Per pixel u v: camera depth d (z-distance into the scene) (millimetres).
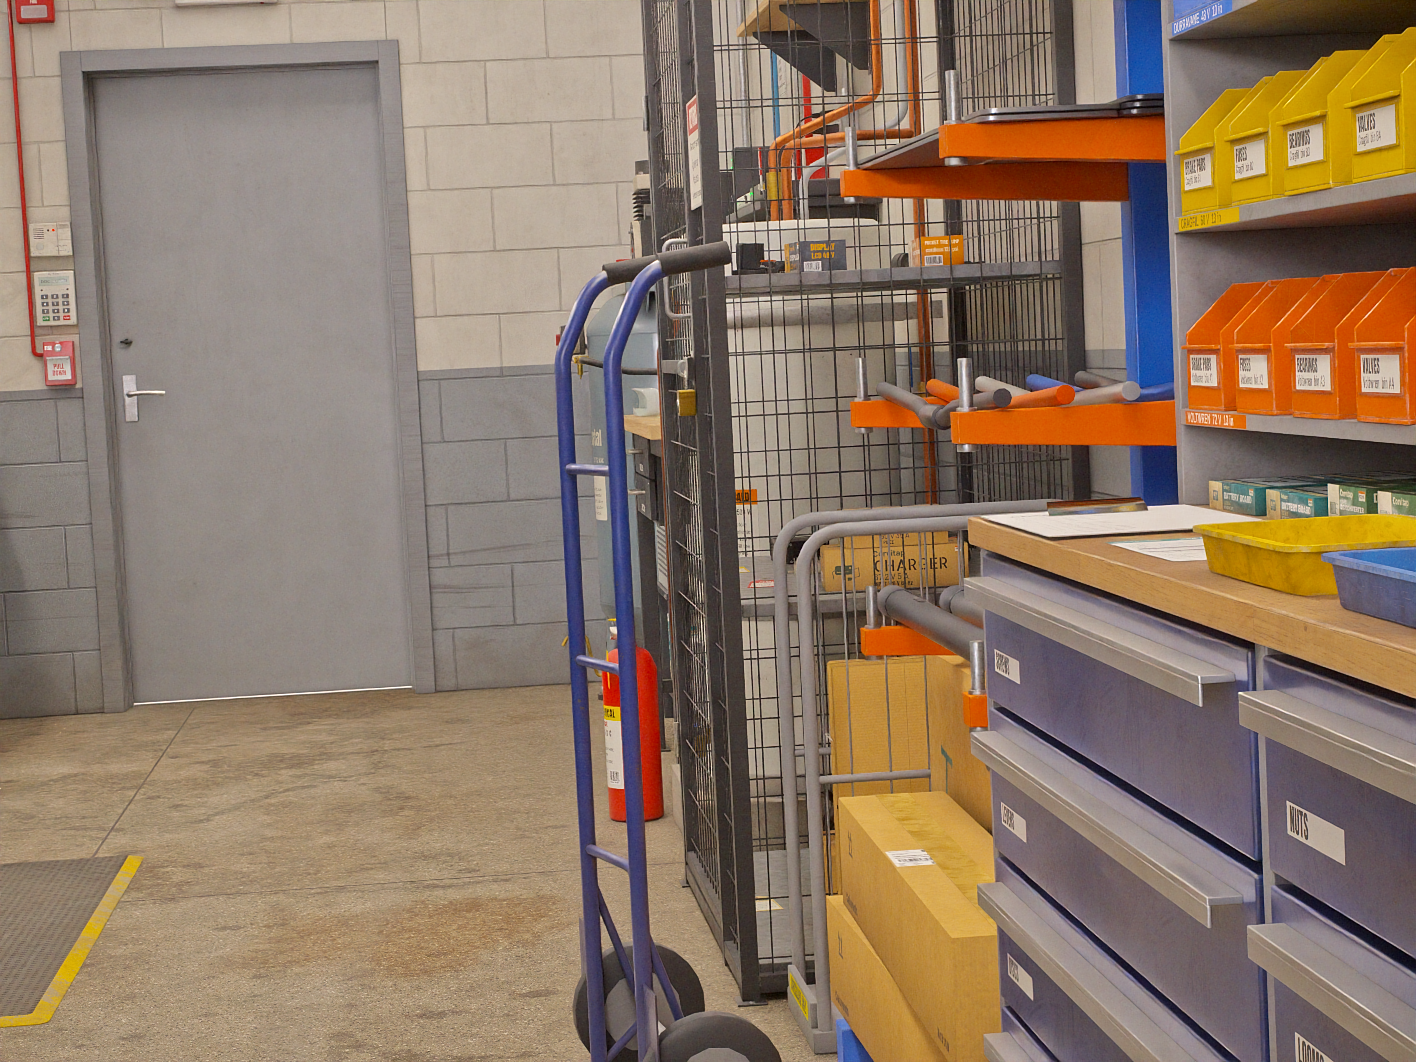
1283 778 1743
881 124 6130
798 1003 4168
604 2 8489
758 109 8335
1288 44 2681
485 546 8567
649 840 5823
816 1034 4013
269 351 8591
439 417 8523
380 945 4915
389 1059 4113
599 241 8539
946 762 3819
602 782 6633
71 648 8453
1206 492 2704
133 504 8579
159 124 8507
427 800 6495
